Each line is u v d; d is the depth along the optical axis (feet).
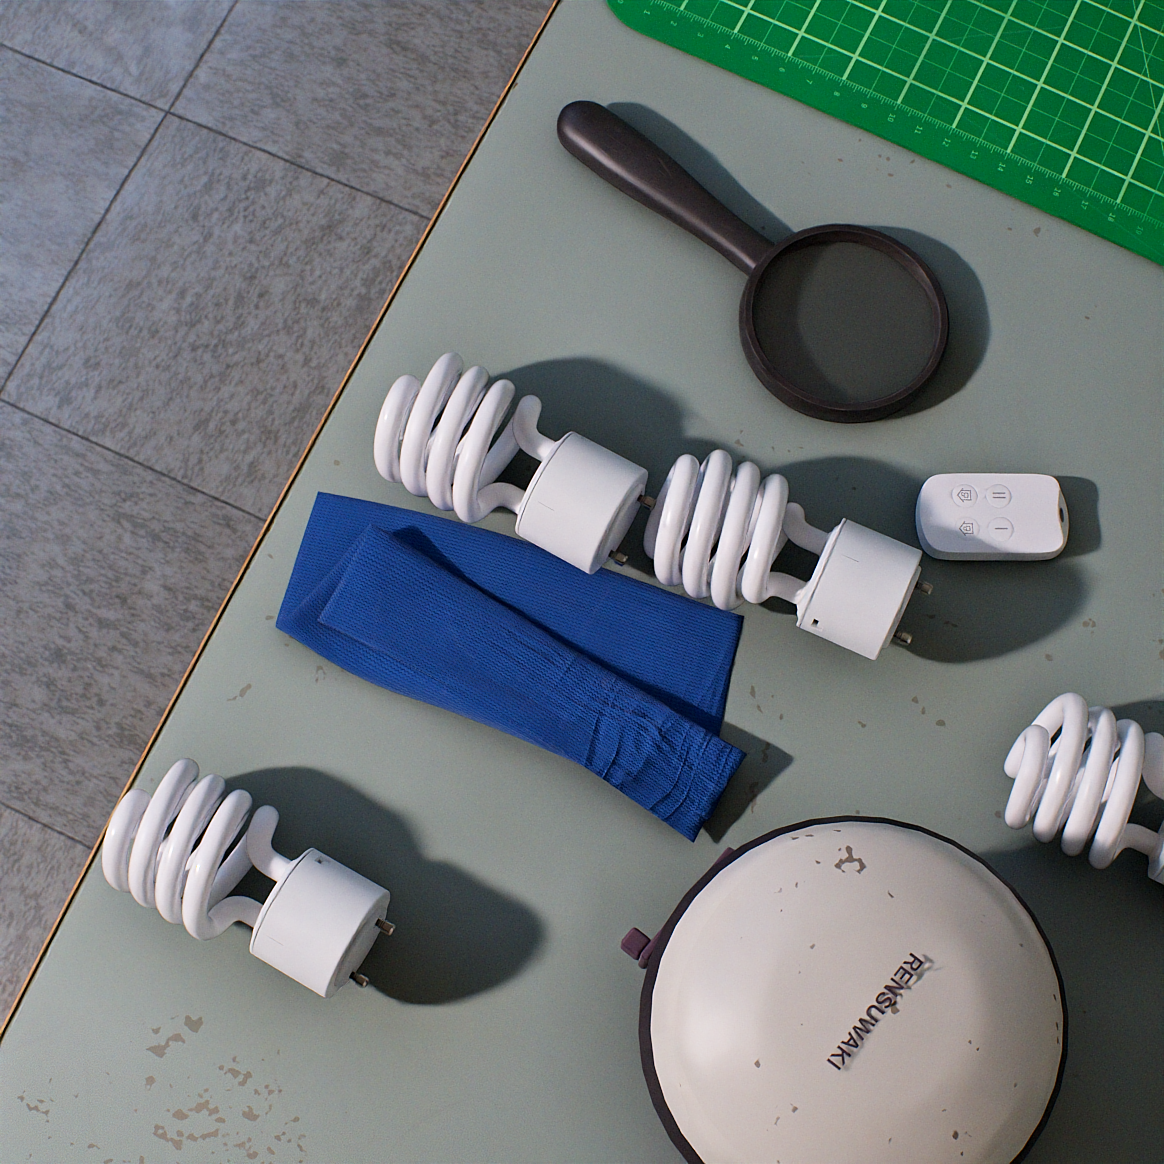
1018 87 3.043
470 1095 2.617
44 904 5.626
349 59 6.407
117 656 5.836
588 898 2.694
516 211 2.982
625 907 2.691
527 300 2.941
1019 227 2.984
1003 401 2.903
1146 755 2.622
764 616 2.808
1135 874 2.708
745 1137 2.292
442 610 2.778
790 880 2.370
